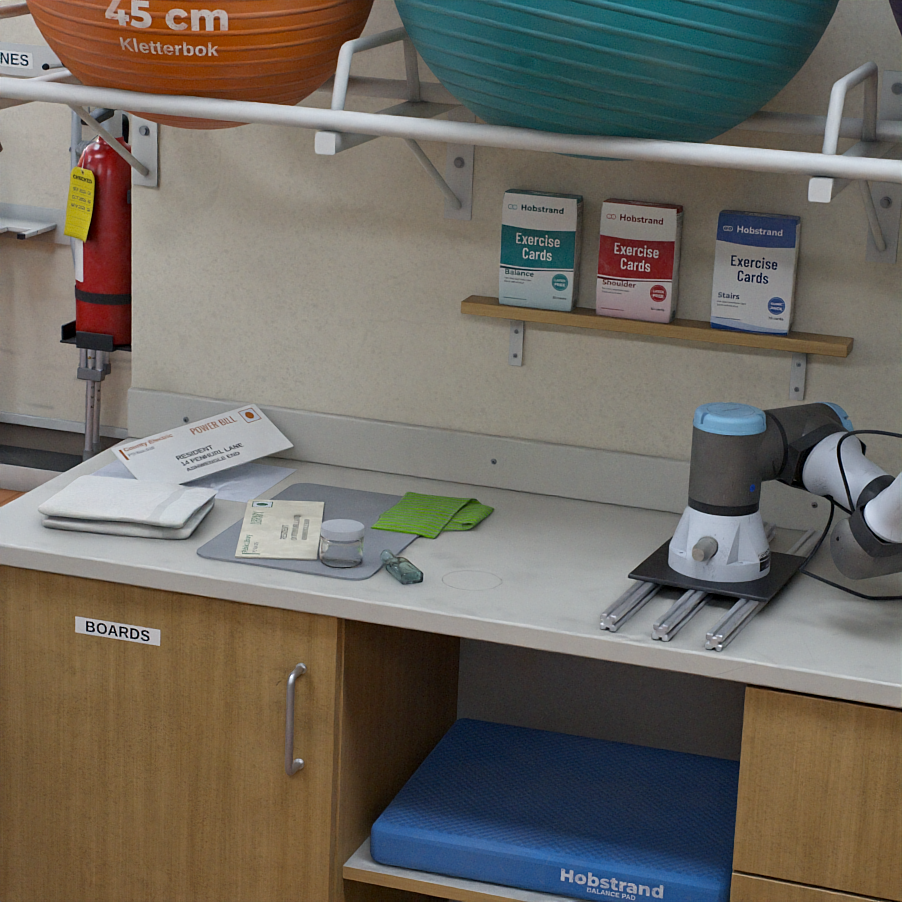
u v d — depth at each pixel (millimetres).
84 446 6326
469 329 3389
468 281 3371
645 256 3233
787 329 3198
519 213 3275
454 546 3159
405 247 3389
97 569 3059
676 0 2598
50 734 3163
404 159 3356
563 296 3286
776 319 3198
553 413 3380
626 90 2667
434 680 3393
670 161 2720
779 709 2822
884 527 2783
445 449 3426
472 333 3389
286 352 3491
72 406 6311
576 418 3370
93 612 3095
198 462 3384
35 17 2955
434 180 3238
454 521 3253
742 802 2868
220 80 2885
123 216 3556
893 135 2928
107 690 3118
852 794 2820
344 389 3476
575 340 3341
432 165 3202
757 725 2836
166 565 3040
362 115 2828
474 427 3424
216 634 3044
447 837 3081
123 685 3108
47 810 3195
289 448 3447
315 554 3082
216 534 3167
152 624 3071
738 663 2808
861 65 3120
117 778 3147
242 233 3465
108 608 3086
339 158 3387
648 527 3272
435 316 3400
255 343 3503
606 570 3091
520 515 3300
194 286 3512
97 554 3070
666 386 3315
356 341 3450
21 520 3191
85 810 3176
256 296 3483
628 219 3228
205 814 3117
